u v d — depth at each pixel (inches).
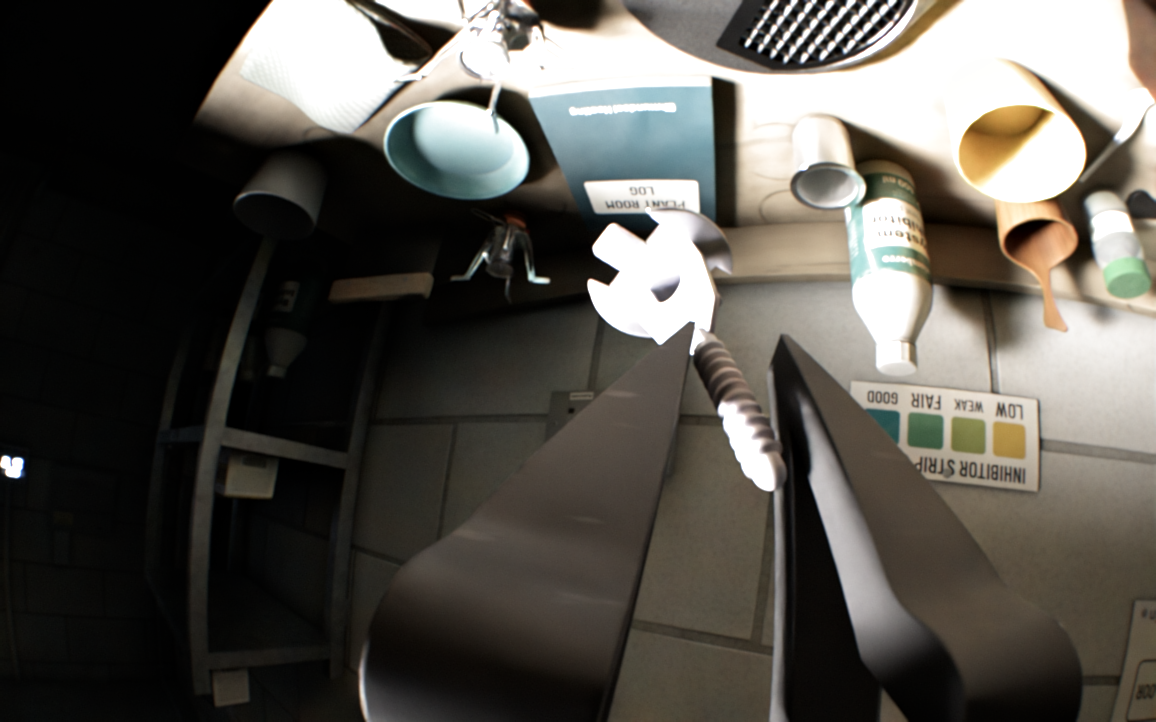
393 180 16.65
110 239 39.66
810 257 16.98
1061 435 12.43
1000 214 10.65
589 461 2.18
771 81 10.25
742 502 18.19
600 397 2.53
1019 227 11.36
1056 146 6.90
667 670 18.62
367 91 10.16
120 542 50.81
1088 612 11.12
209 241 58.82
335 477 31.64
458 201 18.55
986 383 14.09
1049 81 5.59
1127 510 10.65
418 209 19.09
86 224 33.82
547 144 14.67
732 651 17.54
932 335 15.24
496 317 25.62
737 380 3.11
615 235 3.87
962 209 13.06
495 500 1.98
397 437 28.39
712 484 18.83
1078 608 11.38
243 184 14.92
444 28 8.81
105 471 47.59
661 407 2.51
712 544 18.53
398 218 19.79
